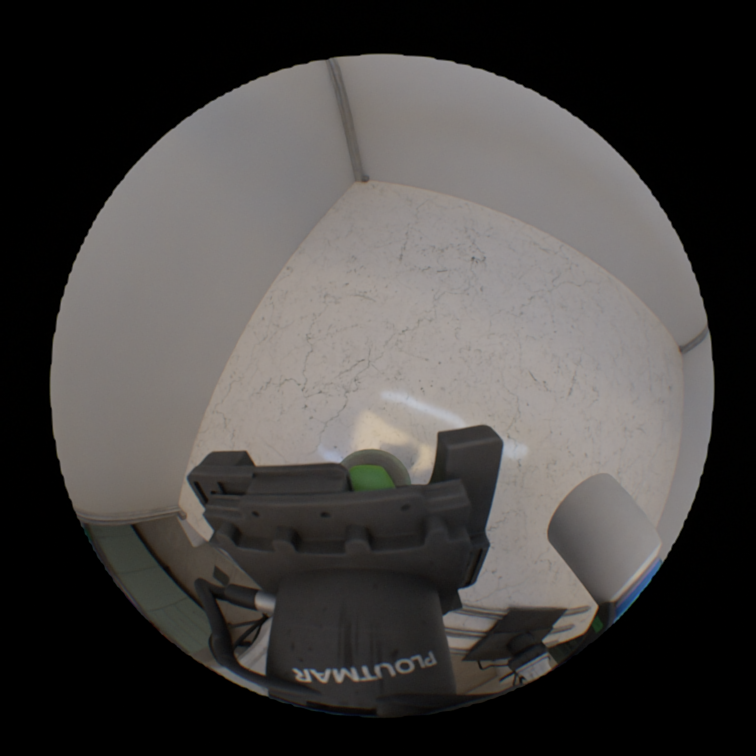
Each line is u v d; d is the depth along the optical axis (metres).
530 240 0.488
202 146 0.150
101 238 0.081
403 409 0.429
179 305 0.310
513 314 0.448
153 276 0.233
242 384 0.470
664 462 0.314
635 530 0.052
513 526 0.361
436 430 0.416
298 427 0.439
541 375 0.416
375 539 0.057
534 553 0.341
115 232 0.110
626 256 0.352
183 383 0.380
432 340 0.451
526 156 0.305
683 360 0.346
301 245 0.540
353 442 0.424
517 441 0.396
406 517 0.055
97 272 0.113
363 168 0.544
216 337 0.427
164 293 0.269
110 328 0.185
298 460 0.426
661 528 0.221
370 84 0.217
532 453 0.388
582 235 0.417
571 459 0.374
